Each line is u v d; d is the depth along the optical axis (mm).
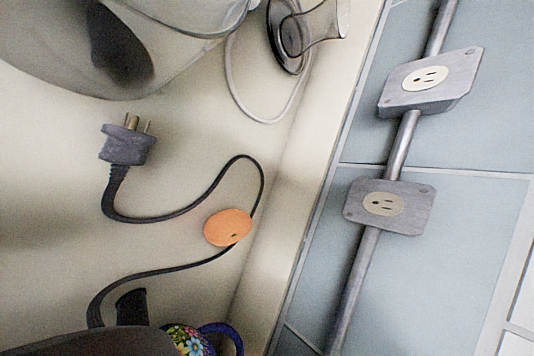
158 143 139
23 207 93
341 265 226
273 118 257
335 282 227
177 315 207
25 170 91
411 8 240
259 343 254
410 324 174
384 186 181
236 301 299
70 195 107
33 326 109
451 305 160
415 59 223
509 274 145
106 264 132
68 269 115
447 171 183
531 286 137
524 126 155
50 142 95
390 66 240
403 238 193
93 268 126
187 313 221
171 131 145
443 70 169
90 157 109
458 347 152
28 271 101
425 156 195
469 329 151
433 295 169
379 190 183
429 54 196
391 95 195
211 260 221
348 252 225
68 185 105
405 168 207
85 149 106
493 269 150
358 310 204
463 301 156
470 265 158
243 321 281
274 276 262
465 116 181
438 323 163
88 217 116
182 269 187
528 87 159
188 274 204
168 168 151
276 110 257
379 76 247
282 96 260
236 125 201
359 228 223
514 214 149
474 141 173
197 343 171
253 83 205
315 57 306
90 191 114
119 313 135
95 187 115
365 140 240
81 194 111
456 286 161
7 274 95
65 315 121
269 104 240
